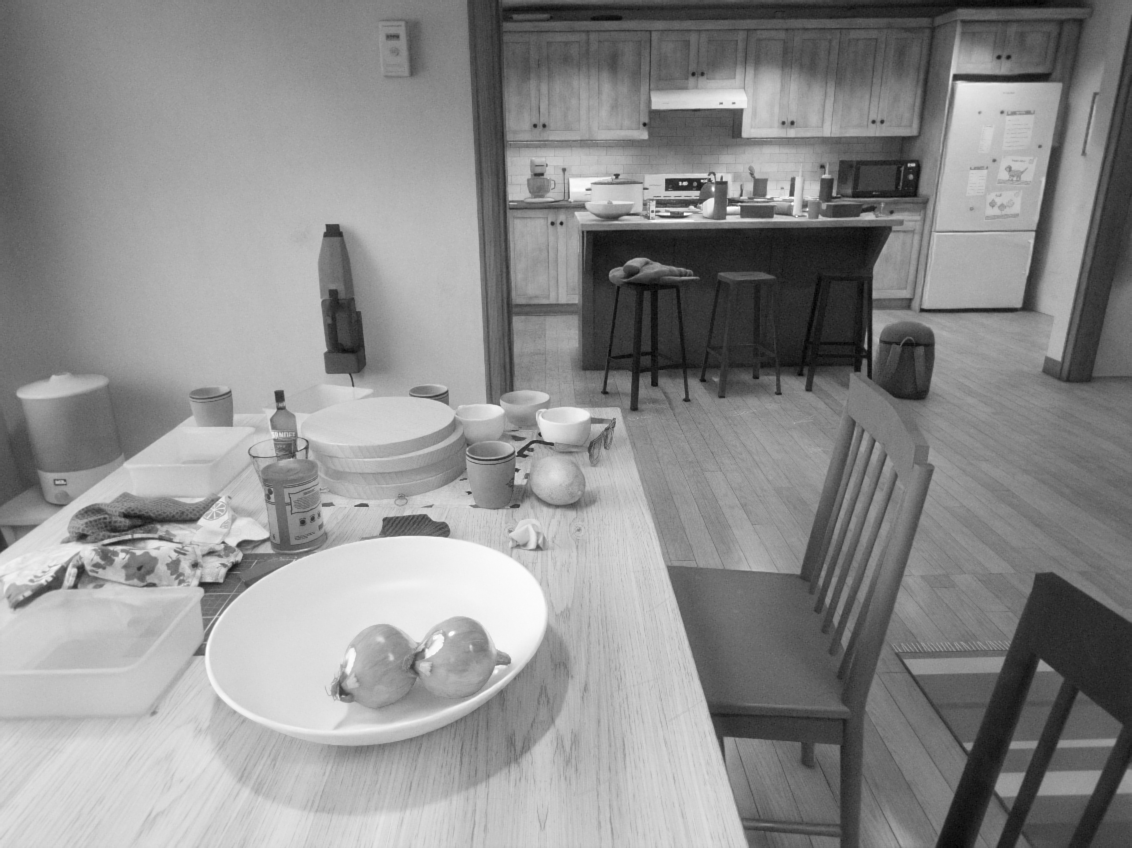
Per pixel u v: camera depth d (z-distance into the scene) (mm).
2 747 686
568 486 1111
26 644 833
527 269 6255
